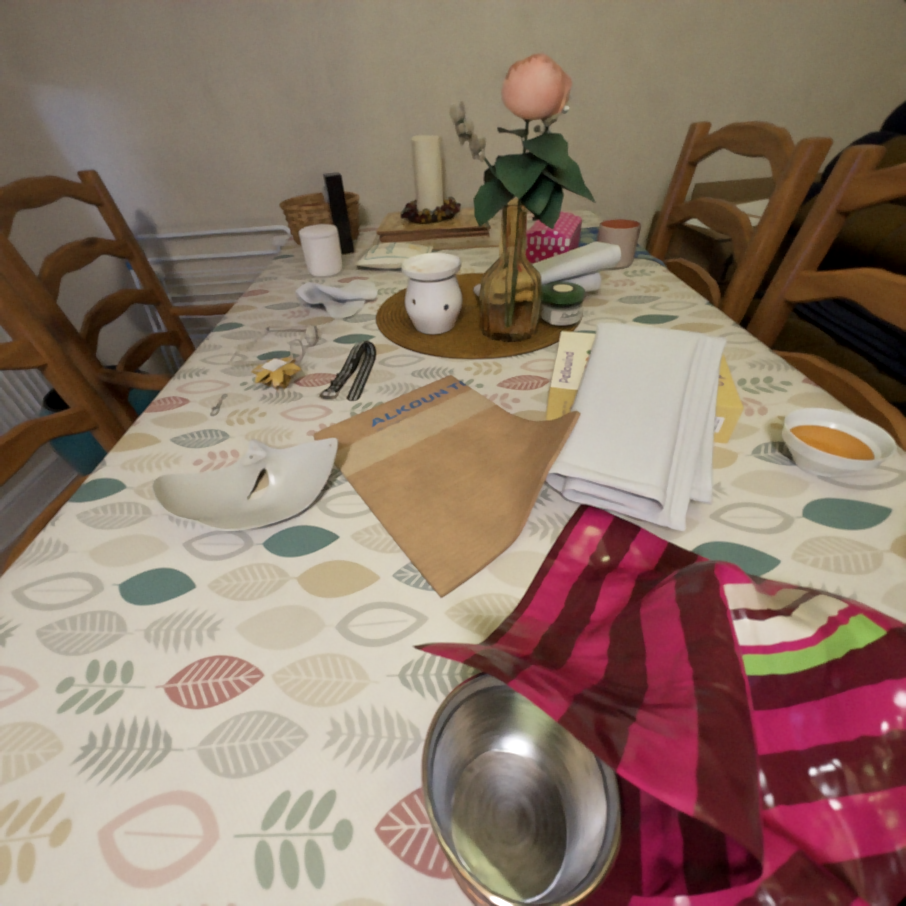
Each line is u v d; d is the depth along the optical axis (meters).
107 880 0.248
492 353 0.672
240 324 0.833
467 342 0.704
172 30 1.142
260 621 0.362
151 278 1.199
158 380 0.964
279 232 1.445
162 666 0.339
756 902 0.206
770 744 0.257
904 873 0.216
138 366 1.139
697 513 0.416
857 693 0.258
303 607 0.370
